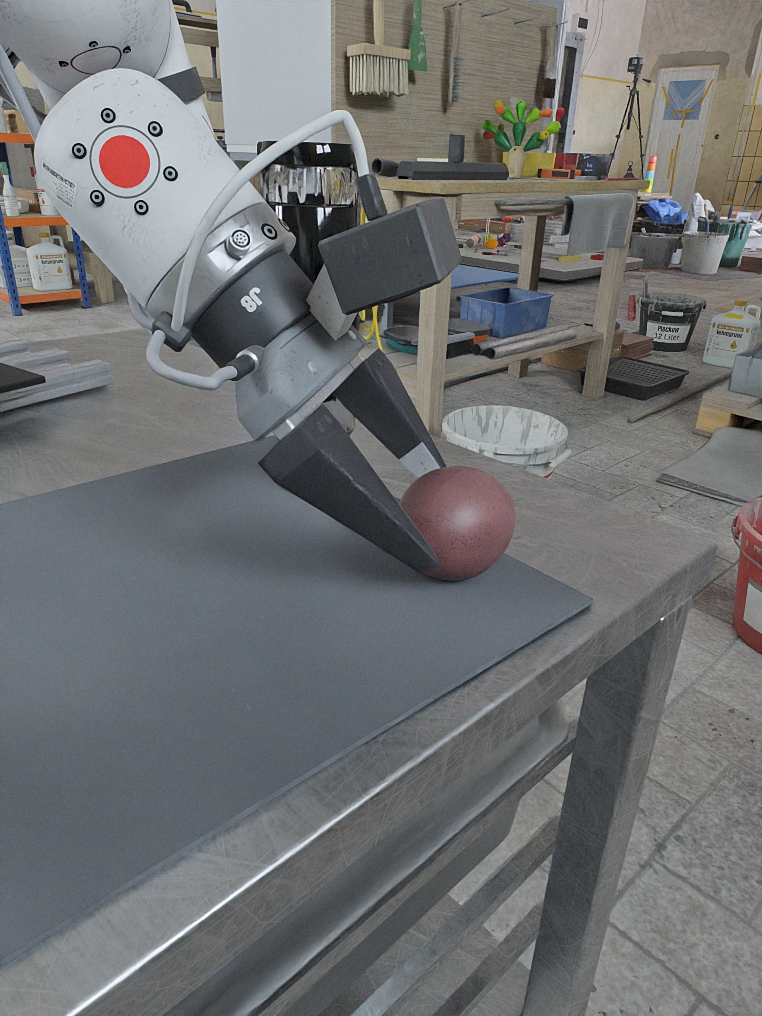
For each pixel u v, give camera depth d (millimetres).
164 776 256
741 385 2331
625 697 450
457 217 1885
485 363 2206
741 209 9701
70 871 222
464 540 342
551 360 3140
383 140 2160
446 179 1934
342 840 252
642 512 1867
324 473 304
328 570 385
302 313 329
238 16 3370
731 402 2286
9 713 283
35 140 335
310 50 3111
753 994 795
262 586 369
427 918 708
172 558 392
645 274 5751
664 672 451
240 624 339
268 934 365
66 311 3879
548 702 339
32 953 203
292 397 303
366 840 264
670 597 410
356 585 372
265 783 255
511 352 2285
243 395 317
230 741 272
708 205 6709
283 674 308
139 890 220
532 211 2071
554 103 3590
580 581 392
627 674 444
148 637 328
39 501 449
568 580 392
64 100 302
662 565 411
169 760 263
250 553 399
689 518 1843
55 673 304
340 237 295
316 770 263
